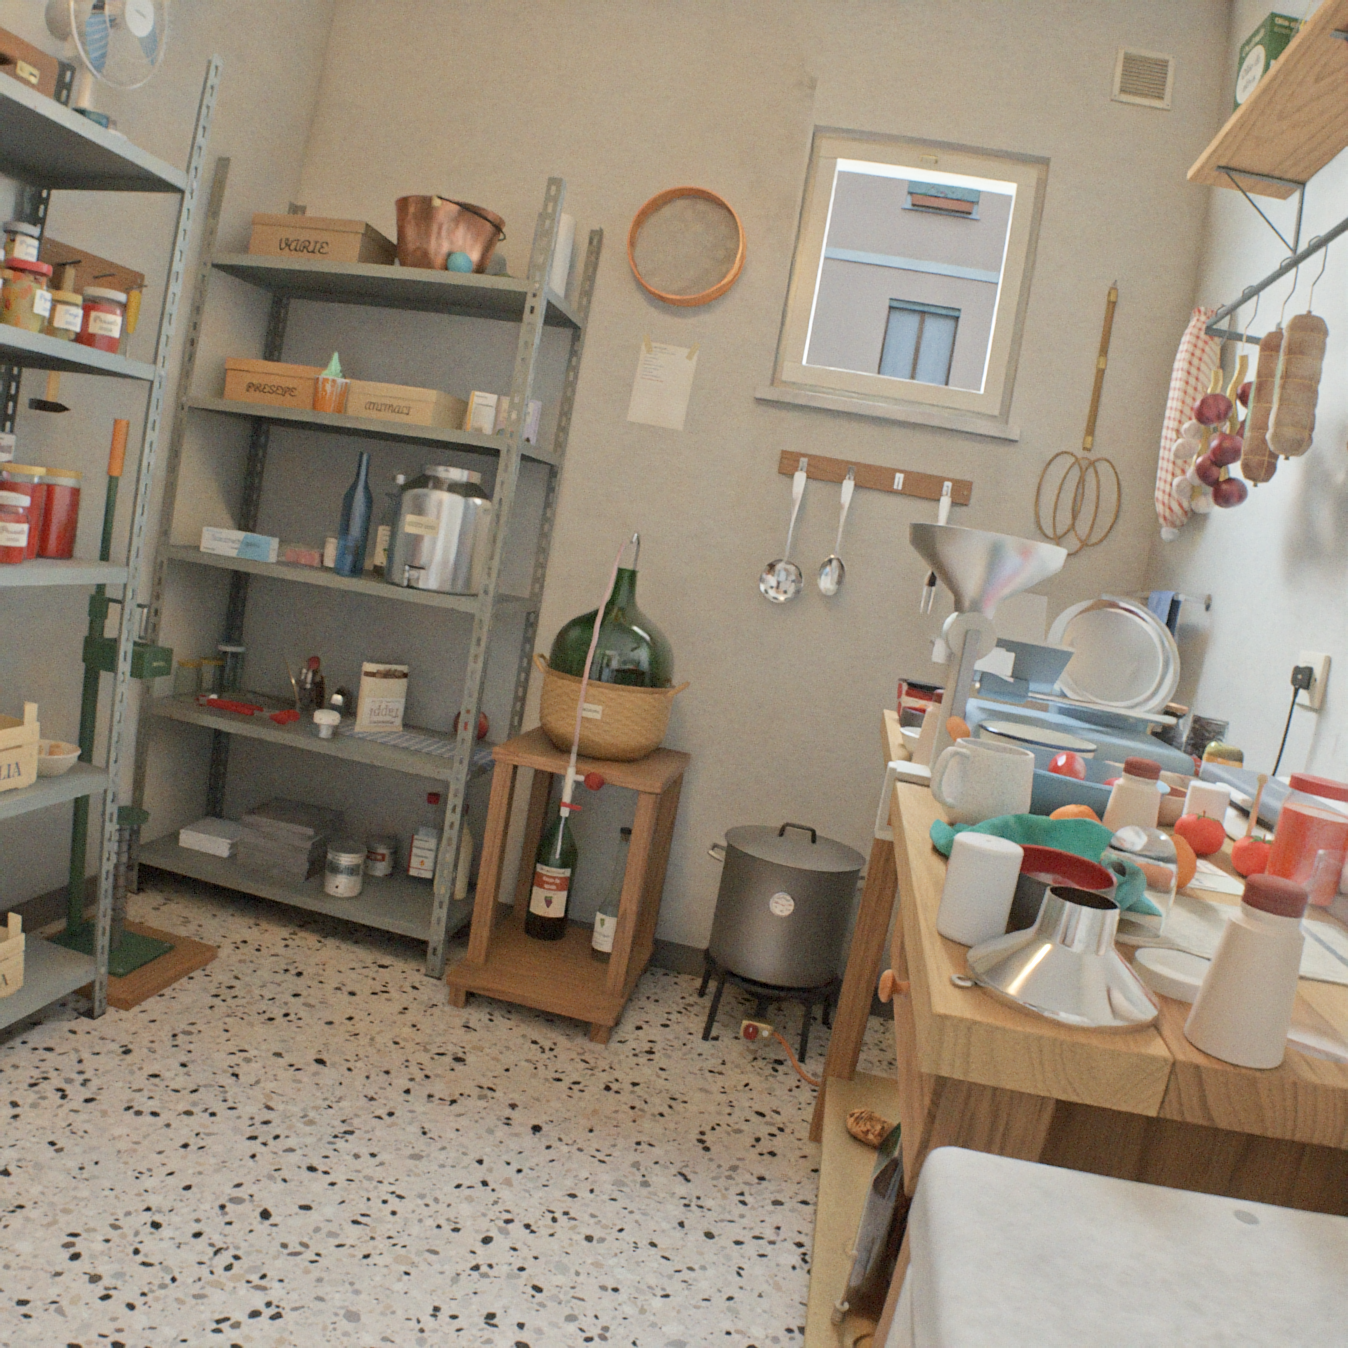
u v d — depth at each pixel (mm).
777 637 2693
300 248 2485
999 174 2491
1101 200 2444
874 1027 2661
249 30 2409
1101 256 2459
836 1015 2044
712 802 2763
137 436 2393
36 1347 1180
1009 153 2488
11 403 1981
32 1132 1607
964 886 732
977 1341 369
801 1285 1609
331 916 2771
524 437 2587
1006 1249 431
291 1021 2174
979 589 1266
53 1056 1841
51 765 1833
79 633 2331
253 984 2303
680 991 2696
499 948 2585
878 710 2665
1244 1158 657
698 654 2733
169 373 2457
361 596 2883
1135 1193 488
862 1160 1747
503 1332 1401
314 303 2828
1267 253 1917
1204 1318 393
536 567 2770
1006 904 733
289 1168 1679
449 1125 1905
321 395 2447
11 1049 1828
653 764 2522
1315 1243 454
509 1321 1425
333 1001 2302
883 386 2595
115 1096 1766
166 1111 1759
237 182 2532
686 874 2794
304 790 2970
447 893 2488
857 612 2651
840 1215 1576
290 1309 1361
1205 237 2380
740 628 2707
